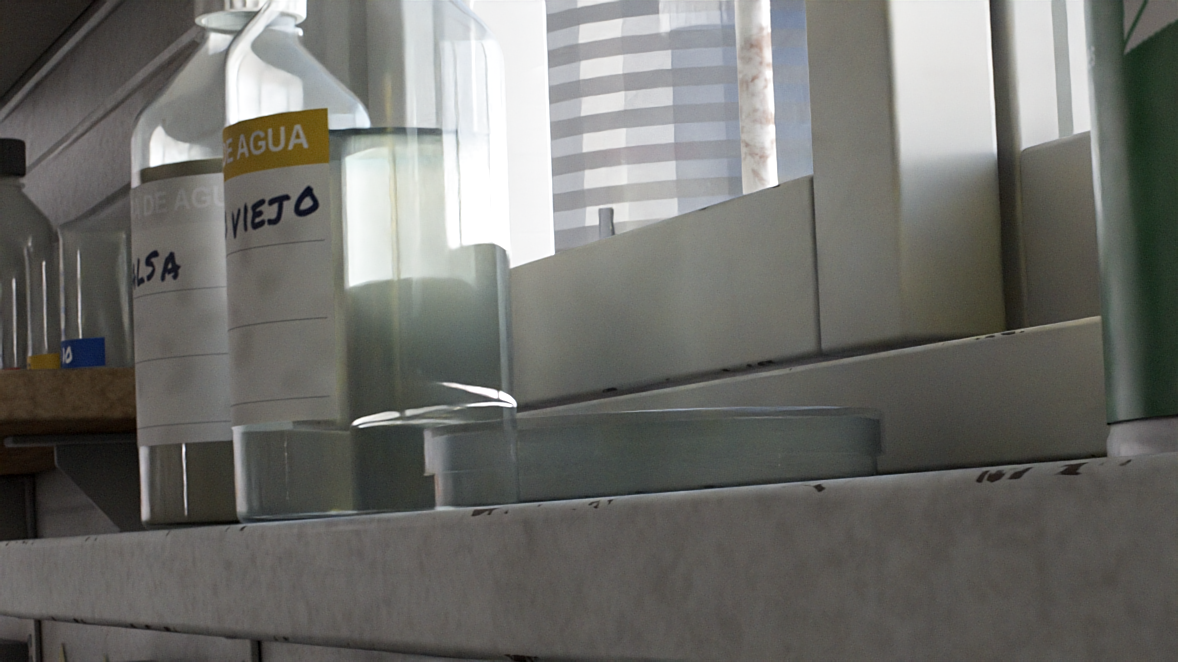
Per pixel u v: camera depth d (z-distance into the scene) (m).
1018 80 0.606
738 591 0.363
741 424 0.649
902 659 0.321
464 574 0.464
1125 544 0.277
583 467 0.743
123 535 0.730
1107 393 0.333
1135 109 0.321
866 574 0.329
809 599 0.343
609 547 0.404
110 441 1.091
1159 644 0.272
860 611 0.331
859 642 0.331
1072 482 0.287
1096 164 0.333
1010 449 0.536
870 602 0.328
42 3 1.405
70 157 1.481
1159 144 0.317
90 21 1.430
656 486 0.697
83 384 0.981
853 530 0.332
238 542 0.608
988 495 0.302
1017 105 0.605
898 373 0.577
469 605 0.462
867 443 0.591
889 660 0.324
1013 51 0.606
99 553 0.757
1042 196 0.594
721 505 0.368
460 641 0.467
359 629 0.522
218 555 0.626
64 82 1.498
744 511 0.361
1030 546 0.294
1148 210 0.319
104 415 0.984
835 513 0.336
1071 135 0.585
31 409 0.972
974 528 0.305
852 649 0.333
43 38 1.502
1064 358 0.517
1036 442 0.527
